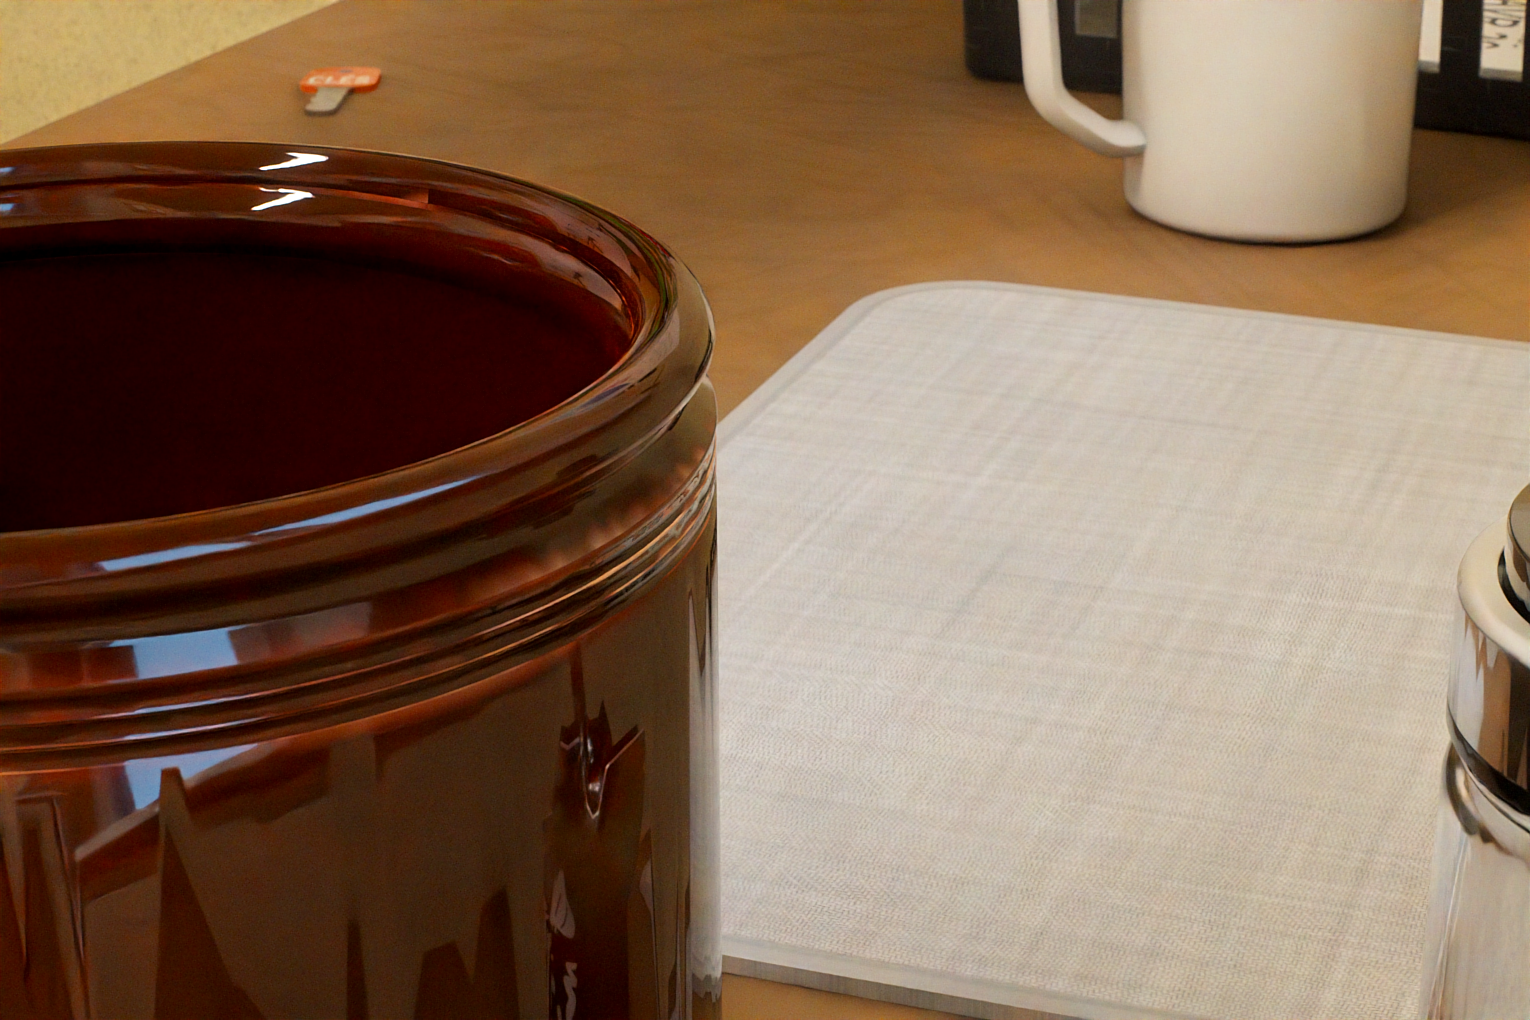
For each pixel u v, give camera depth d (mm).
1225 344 733
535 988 292
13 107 1476
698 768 315
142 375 378
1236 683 564
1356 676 566
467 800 280
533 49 1010
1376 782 528
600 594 287
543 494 277
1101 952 476
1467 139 912
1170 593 601
